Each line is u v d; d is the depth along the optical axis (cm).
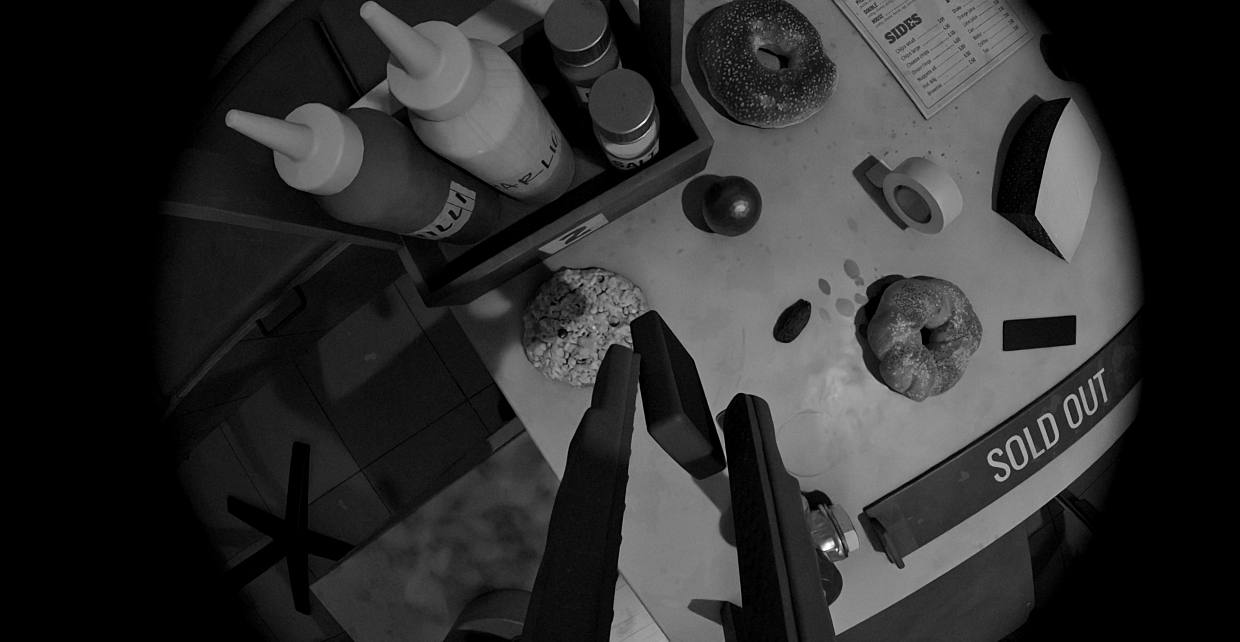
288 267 65.2
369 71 61.3
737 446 14.7
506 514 42.4
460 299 31.8
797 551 10.8
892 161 32.4
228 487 120.5
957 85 31.3
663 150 32.4
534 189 28.5
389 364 113.6
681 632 36.5
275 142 15.2
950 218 28.2
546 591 7.9
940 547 34.7
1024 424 33.0
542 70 31.5
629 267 34.1
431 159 22.9
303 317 88.7
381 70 61.2
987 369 33.3
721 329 34.1
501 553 42.8
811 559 10.8
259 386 107.1
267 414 117.2
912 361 30.7
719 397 34.6
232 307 65.8
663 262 33.9
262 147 63.2
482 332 35.1
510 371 35.3
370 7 12.6
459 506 42.6
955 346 30.5
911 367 30.8
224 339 69.1
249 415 117.7
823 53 30.0
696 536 35.7
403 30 14.1
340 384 115.0
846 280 33.3
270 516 118.5
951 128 31.9
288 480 118.6
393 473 116.3
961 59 31.0
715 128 32.9
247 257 64.9
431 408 114.0
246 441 118.5
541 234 28.2
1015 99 31.3
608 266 34.2
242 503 119.3
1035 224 29.9
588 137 32.6
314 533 118.0
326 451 117.0
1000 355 33.1
